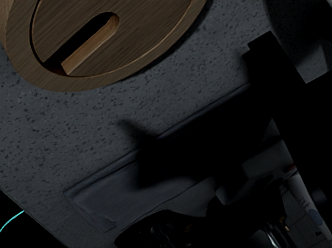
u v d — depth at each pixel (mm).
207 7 240
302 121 58
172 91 304
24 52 161
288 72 66
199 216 805
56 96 230
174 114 339
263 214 711
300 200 932
